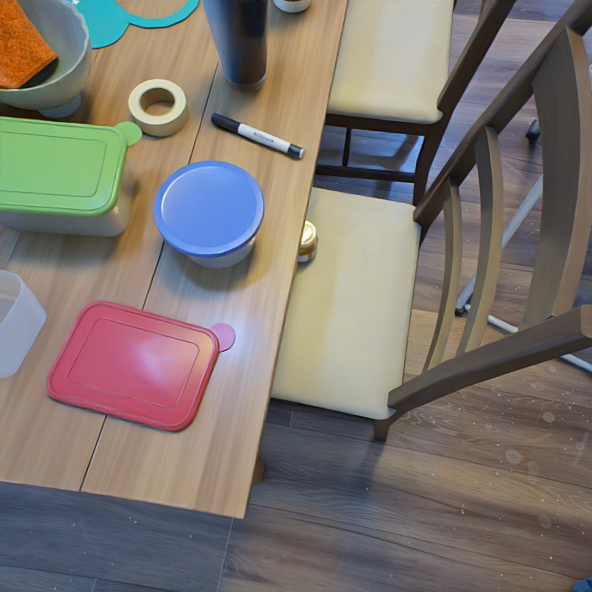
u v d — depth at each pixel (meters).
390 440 1.261
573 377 1.331
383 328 0.876
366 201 0.982
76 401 0.542
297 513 1.196
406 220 0.966
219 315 0.590
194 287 0.604
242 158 0.677
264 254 0.622
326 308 0.886
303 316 0.880
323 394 0.837
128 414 0.536
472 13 1.823
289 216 0.644
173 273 0.611
